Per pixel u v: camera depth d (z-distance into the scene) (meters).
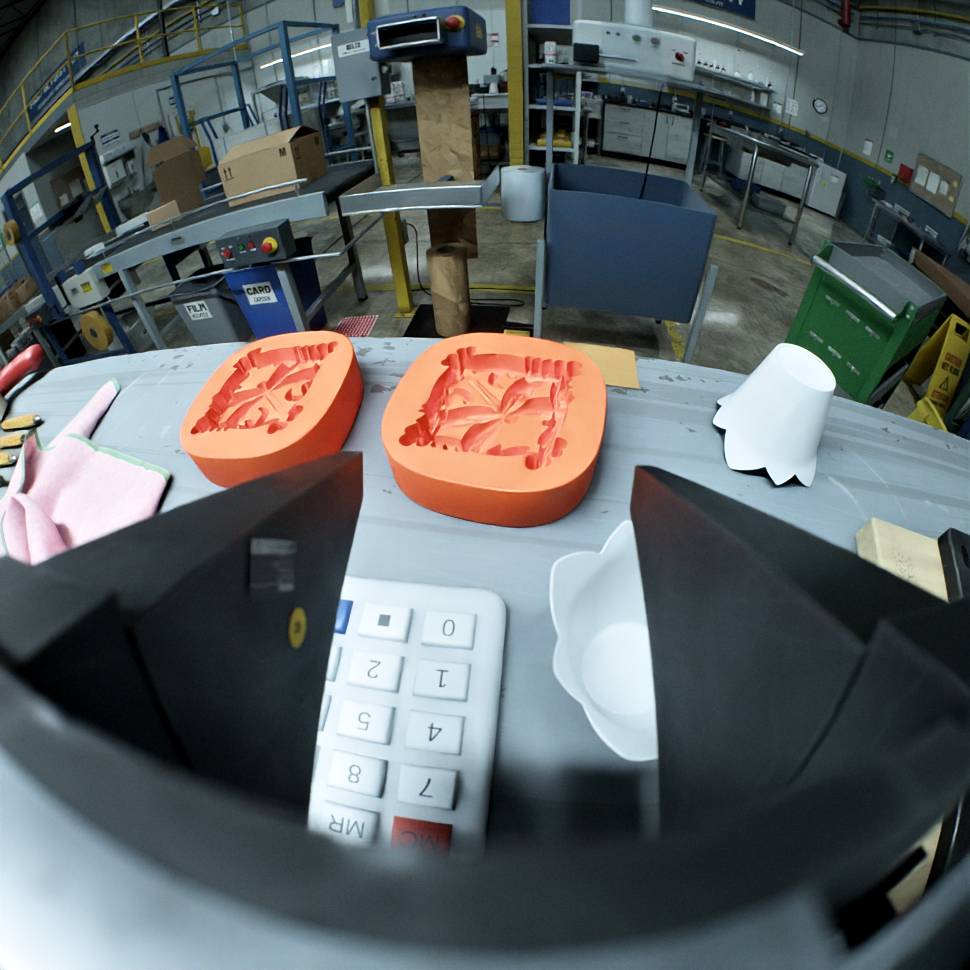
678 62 0.749
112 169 2.526
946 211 1.888
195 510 0.052
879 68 1.628
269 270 1.458
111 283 1.505
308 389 0.198
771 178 4.086
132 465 0.199
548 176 1.365
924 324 0.807
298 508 0.063
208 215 1.222
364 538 0.169
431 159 1.279
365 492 0.182
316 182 1.231
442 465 0.157
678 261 1.126
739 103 3.664
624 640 0.138
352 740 0.109
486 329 1.782
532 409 0.187
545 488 0.149
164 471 0.190
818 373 0.148
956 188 1.550
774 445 0.164
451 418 0.184
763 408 0.163
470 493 0.155
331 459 0.087
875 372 0.845
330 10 3.141
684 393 0.214
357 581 0.144
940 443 0.190
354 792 0.098
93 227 3.599
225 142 2.568
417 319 1.861
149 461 0.202
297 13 3.085
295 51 3.730
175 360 0.266
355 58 0.872
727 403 0.191
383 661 0.123
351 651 0.128
